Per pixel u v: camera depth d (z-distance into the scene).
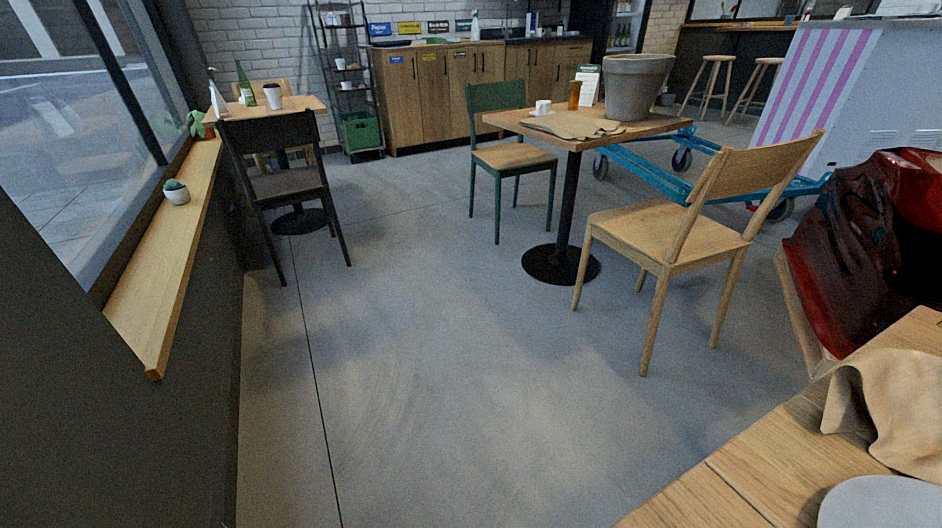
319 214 2.526
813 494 0.299
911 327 0.448
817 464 0.318
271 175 1.907
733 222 2.228
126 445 0.633
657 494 0.304
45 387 0.507
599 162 2.799
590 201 2.572
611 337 1.467
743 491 0.303
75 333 0.595
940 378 0.329
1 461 0.418
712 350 1.388
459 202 2.652
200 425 0.929
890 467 0.314
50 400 0.508
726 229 1.231
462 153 3.669
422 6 3.524
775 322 1.499
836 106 2.282
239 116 1.827
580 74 1.655
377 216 2.511
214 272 1.445
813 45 2.457
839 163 2.430
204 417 0.966
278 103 1.941
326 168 3.445
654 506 0.296
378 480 1.038
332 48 3.378
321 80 3.467
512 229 2.271
